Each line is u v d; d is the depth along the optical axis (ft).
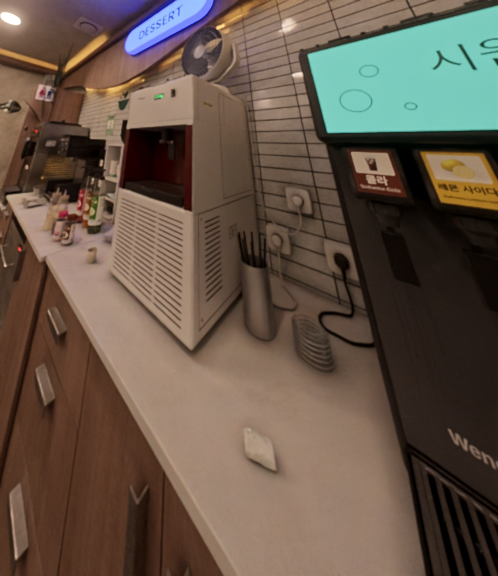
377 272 1.116
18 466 1.838
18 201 4.914
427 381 0.923
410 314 1.005
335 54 1.167
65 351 1.845
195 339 1.453
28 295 2.651
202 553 0.821
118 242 2.306
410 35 0.967
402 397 0.955
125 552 0.951
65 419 1.592
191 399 1.184
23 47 9.283
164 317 1.627
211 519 0.802
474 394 0.843
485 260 0.812
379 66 1.014
